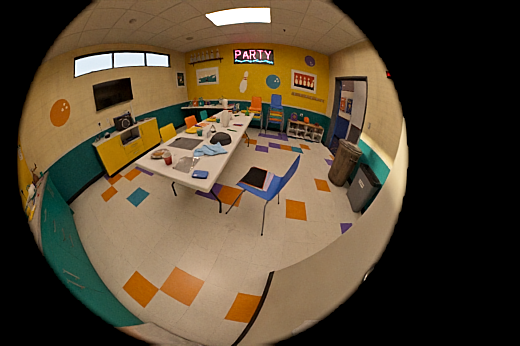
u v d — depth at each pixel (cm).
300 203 124.6
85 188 149.2
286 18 81.3
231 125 167.0
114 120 185.0
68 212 73.5
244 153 243.4
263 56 251.7
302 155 224.2
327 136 241.0
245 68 296.2
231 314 34.0
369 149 72.9
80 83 96.8
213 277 68.3
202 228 113.6
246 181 109.1
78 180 133.7
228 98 371.2
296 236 89.0
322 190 133.1
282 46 208.0
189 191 161.6
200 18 124.5
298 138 306.5
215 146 107.8
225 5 82.3
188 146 113.9
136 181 180.1
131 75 201.2
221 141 110.4
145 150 256.5
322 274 15.4
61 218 44.6
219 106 348.4
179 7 79.6
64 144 98.7
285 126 335.4
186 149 108.7
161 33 158.9
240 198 146.5
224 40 242.4
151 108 291.0
